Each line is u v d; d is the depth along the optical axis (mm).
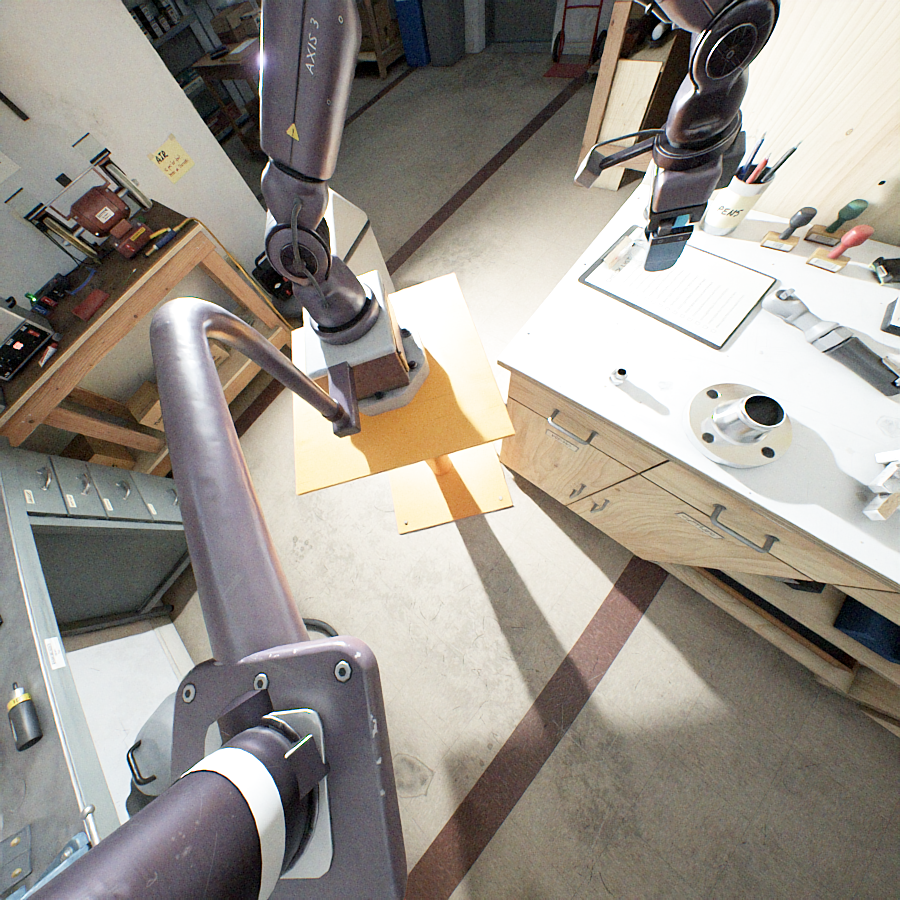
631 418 471
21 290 1172
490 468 1399
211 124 3588
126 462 1562
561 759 993
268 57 202
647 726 971
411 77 3161
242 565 85
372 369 485
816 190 479
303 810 54
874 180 430
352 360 450
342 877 53
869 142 406
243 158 3407
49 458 1062
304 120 231
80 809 460
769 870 790
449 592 1268
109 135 1119
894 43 337
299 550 1487
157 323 133
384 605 1308
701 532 611
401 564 1354
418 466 1483
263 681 68
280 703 66
